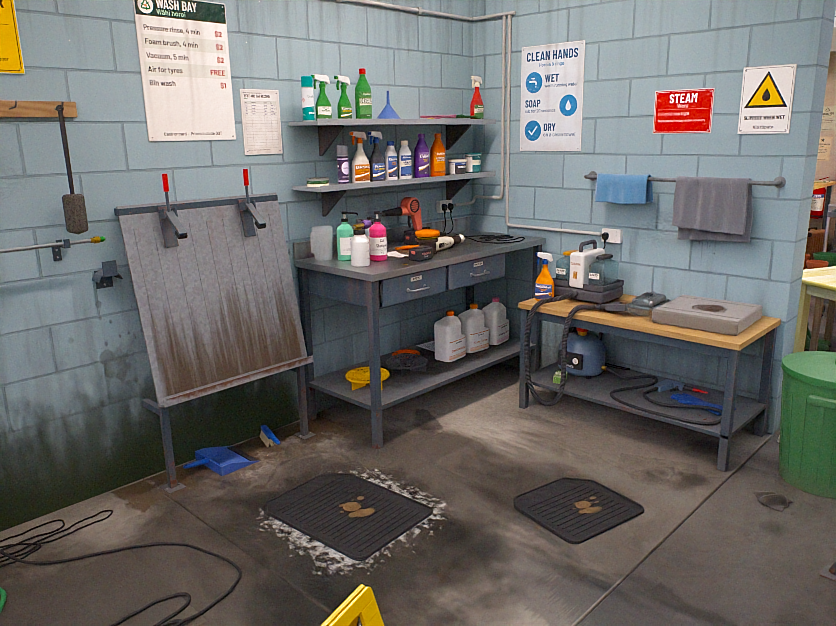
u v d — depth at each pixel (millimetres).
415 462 3307
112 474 3087
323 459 3354
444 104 4263
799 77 3142
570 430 3630
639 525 2750
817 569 2458
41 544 2691
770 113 3249
